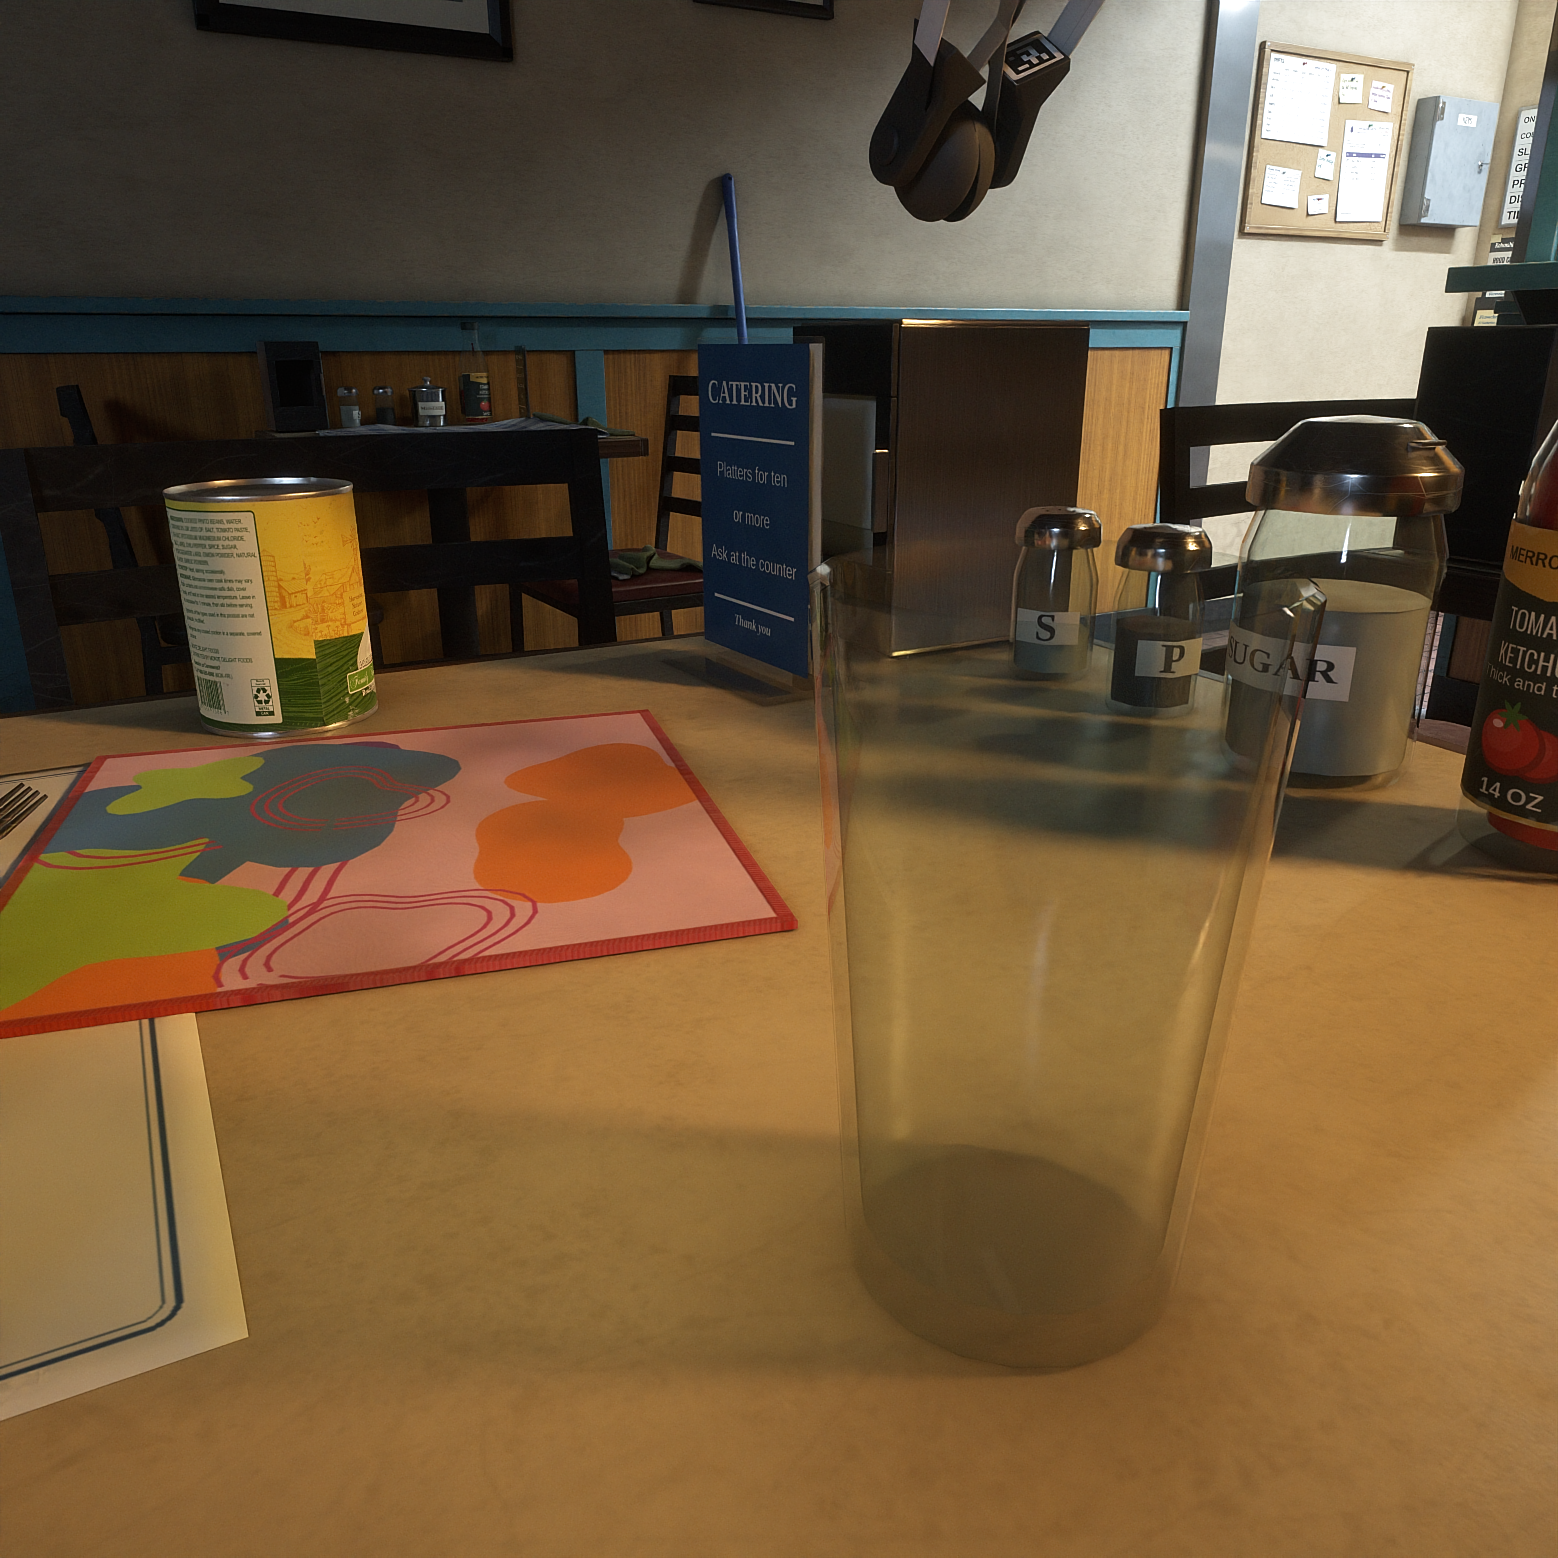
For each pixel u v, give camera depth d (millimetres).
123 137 2266
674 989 318
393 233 2531
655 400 2896
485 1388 197
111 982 316
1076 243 3358
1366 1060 285
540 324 2709
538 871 382
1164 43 3308
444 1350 204
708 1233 231
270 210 2413
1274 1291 216
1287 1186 243
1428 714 3104
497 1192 242
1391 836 415
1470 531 910
